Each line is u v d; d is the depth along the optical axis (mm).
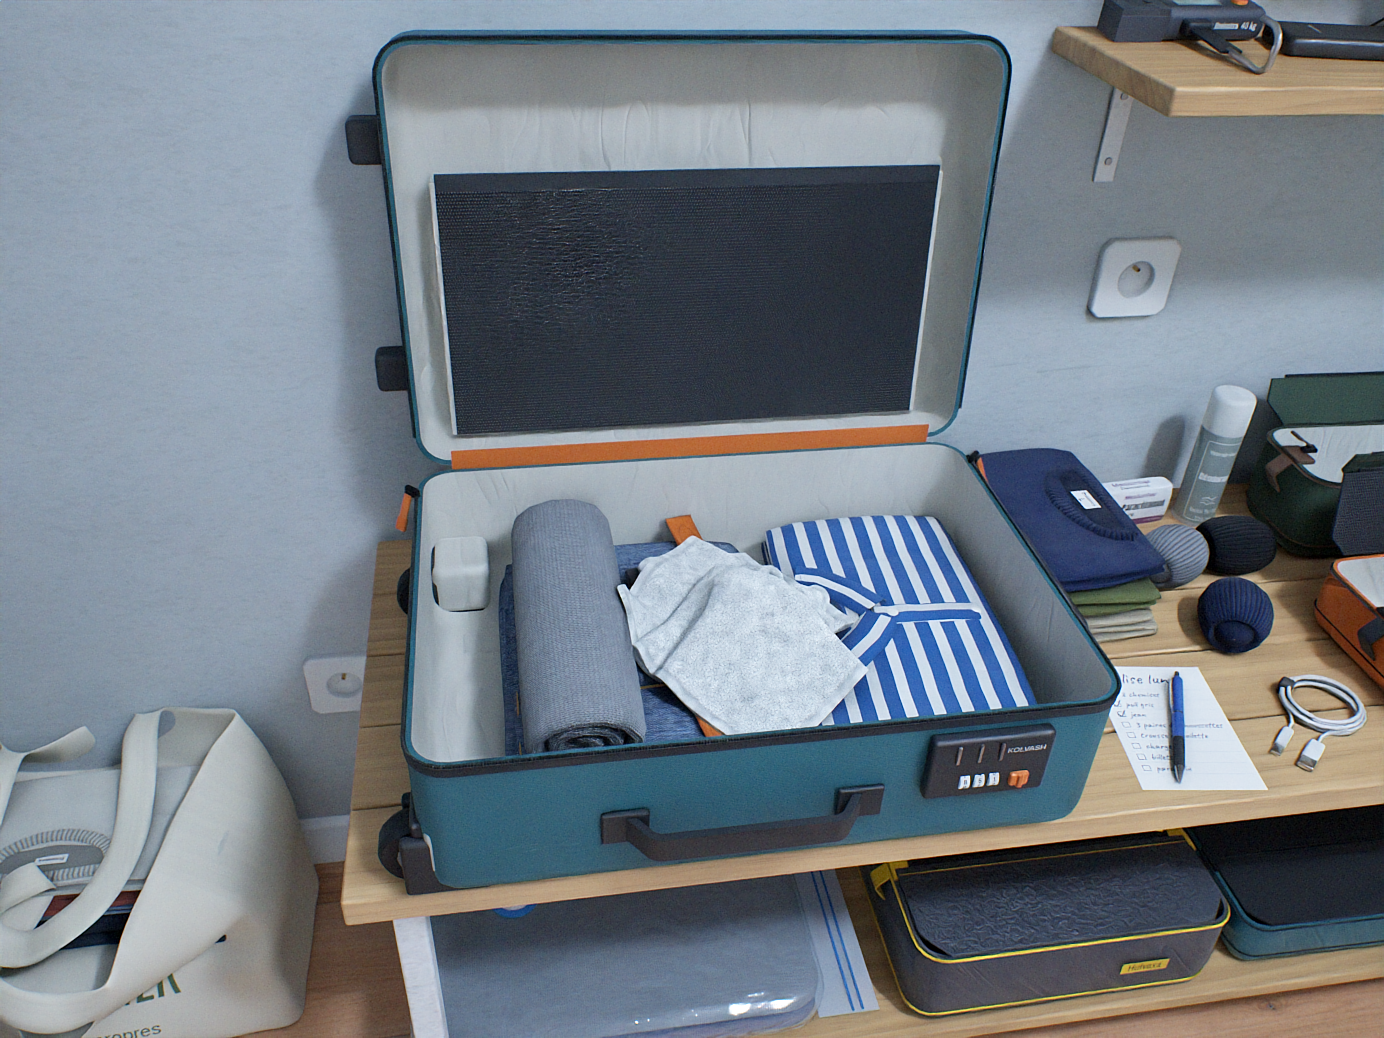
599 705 798
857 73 979
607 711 794
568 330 1022
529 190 952
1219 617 1050
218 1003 1204
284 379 1067
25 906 1120
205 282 1002
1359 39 911
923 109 1004
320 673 1263
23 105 897
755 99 975
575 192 959
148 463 1093
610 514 1074
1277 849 1252
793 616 890
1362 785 941
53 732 1263
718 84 964
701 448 1054
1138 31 940
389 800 893
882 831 845
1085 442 1267
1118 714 999
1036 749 802
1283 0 1015
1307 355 1248
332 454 1121
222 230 978
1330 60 917
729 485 1077
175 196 956
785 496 1095
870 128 1004
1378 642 1016
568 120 958
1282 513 1190
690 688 874
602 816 777
